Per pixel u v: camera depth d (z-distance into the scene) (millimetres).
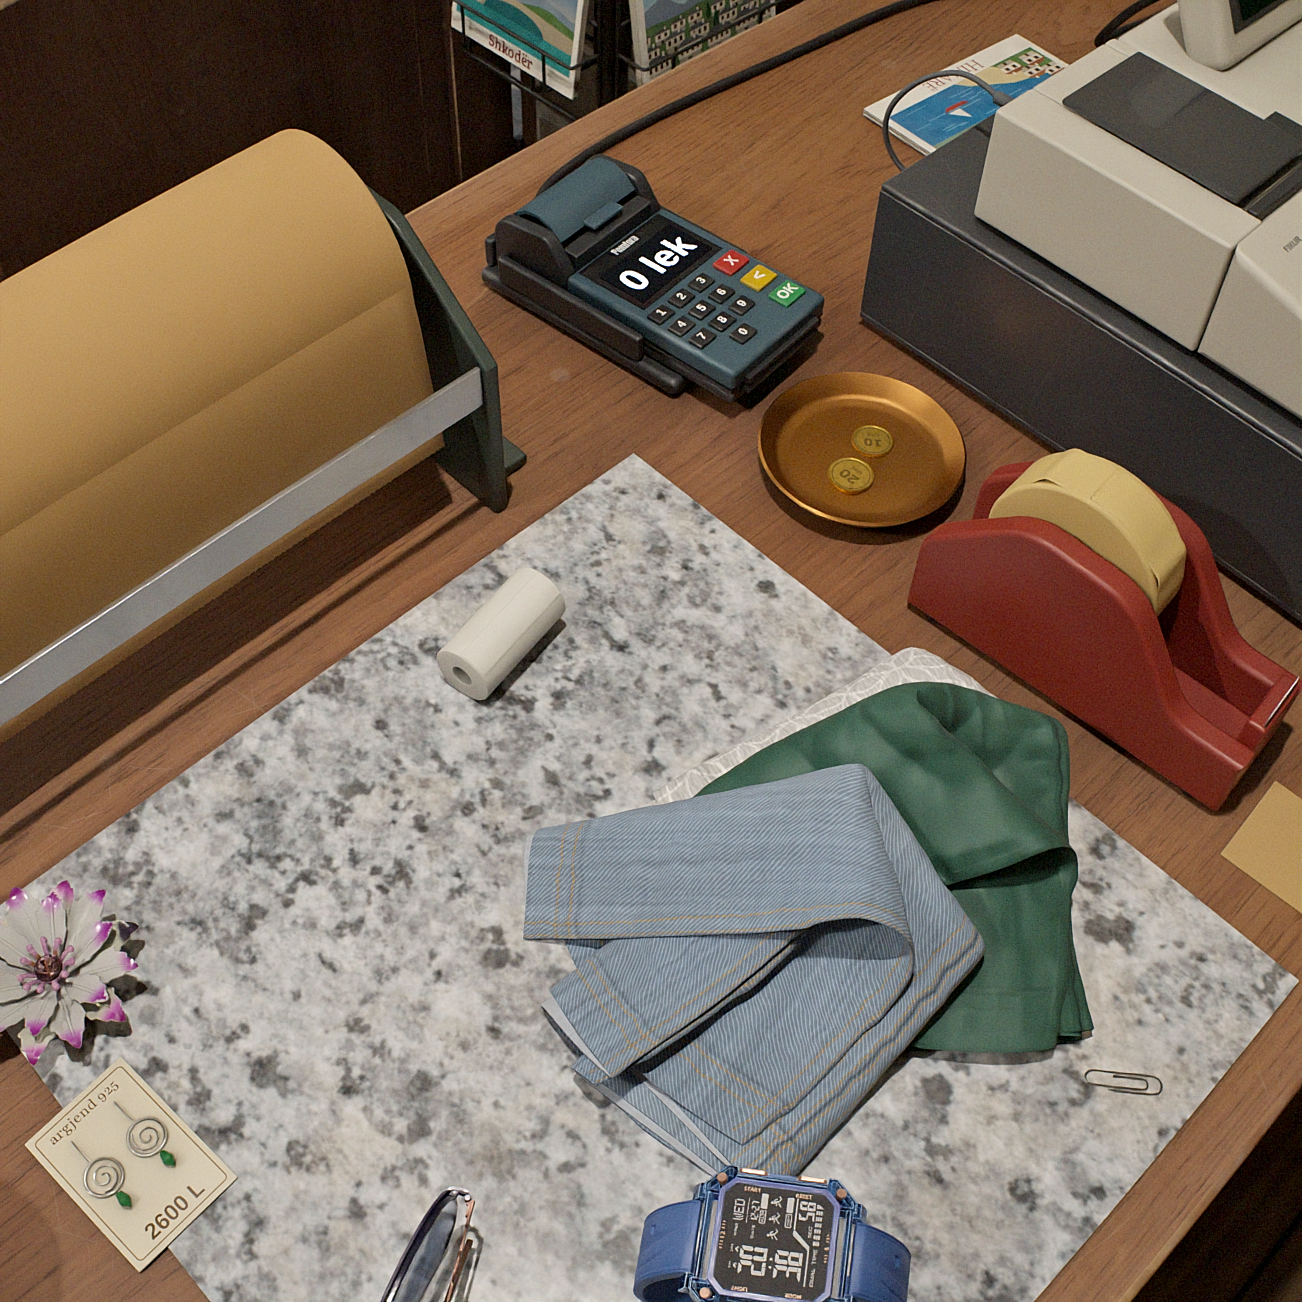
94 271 590
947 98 962
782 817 596
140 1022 596
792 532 751
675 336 782
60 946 601
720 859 599
